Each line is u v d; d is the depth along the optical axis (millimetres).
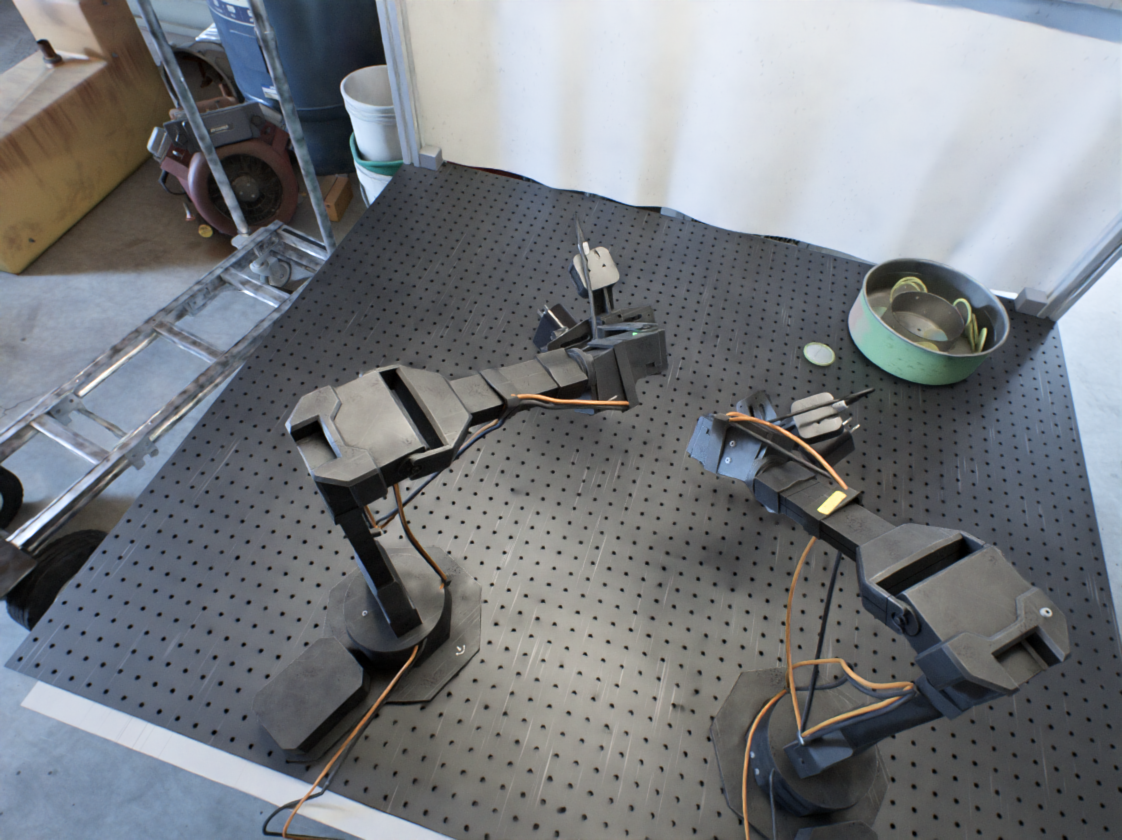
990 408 1122
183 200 2518
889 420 1094
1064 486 1037
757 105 1149
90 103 2336
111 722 768
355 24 2255
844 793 694
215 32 2753
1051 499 1021
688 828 737
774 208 1306
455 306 1189
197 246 2374
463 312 1182
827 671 847
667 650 851
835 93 1107
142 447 1590
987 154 1110
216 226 2230
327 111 2407
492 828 726
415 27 1228
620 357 640
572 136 1310
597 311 747
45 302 2175
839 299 1259
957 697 469
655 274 1270
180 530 908
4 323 2113
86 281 2241
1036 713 832
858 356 1175
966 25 971
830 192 1251
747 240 1347
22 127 2127
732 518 969
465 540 924
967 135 1090
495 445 1020
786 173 1241
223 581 870
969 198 1179
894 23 1001
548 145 1337
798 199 1283
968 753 799
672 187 1353
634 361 655
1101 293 2512
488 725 787
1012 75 1006
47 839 1332
